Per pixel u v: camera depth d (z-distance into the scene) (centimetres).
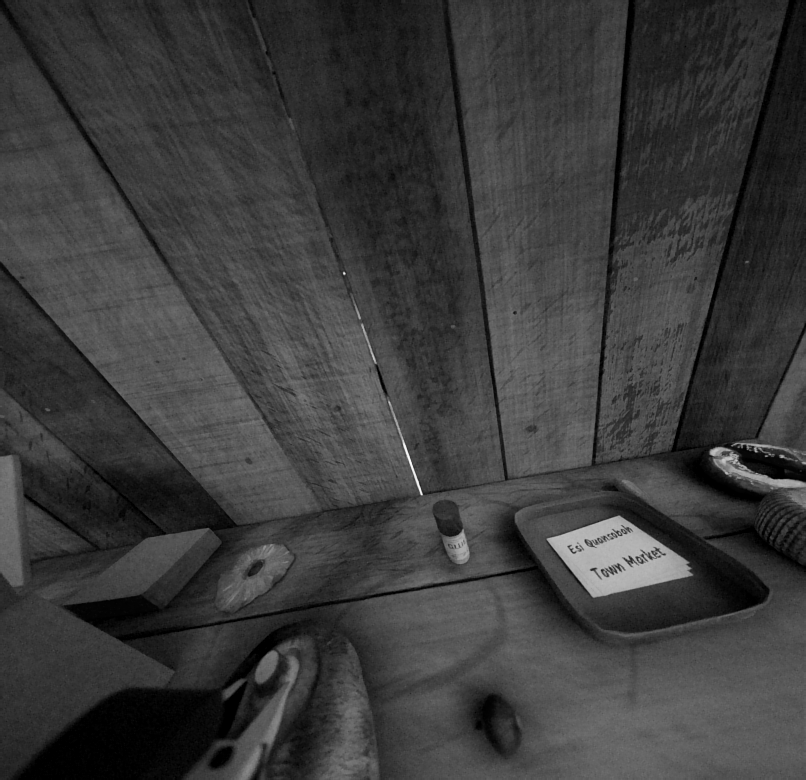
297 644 15.1
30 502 32.2
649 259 25.3
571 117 20.1
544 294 26.0
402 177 21.0
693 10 18.1
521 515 27.2
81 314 23.4
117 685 16.3
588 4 17.6
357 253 23.1
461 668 16.9
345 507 37.1
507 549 25.2
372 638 19.5
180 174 19.8
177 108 18.2
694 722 13.3
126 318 23.9
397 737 14.4
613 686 15.0
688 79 19.7
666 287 26.7
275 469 33.0
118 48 16.8
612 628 17.5
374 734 13.7
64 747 5.5
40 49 16.6
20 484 14.9
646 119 20.6
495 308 26.2
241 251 22.3
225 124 18.8
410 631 19.5
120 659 16.8
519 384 30.4
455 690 15.9
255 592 24.9
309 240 22.3
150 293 23.1
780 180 23.2
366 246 22.9
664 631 15.6
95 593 24.6
